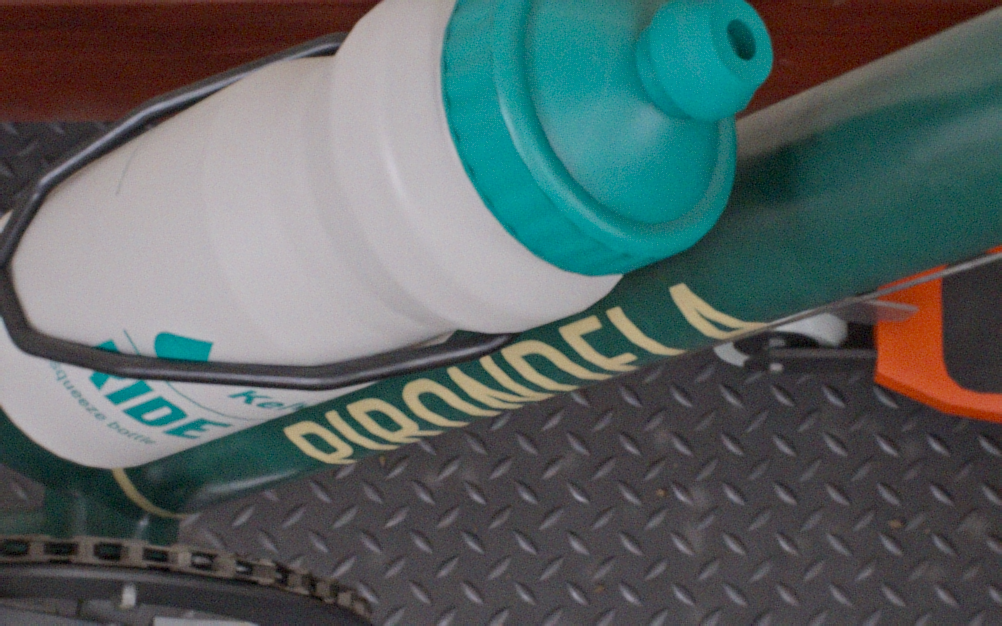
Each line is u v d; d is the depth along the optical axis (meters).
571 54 0.370
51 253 0.466
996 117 0.375
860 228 0.403
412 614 1.164
